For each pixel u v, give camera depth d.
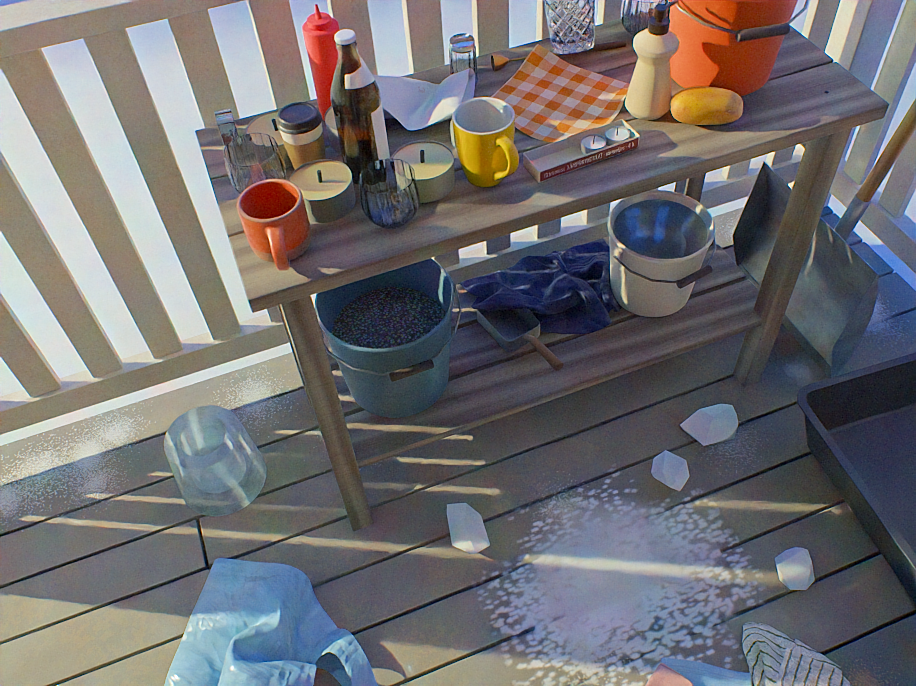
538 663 1.529
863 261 1.660
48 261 1.535
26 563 1.707
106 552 1.714
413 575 1.650
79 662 1.573
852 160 2.037
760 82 1.367
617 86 1.406
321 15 1.272
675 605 1.585
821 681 1.454
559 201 1.232
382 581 1.645
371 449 1.579
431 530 1.710
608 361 1.684
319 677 1.534
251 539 1.717
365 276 1.186
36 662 1.577
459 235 1.198
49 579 1.683
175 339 1.784
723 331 1.718
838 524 1.675
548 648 1.546
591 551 1.662
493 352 1.713
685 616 1.572
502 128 1.174
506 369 1.684
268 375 1.986
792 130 1.311
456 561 1.664
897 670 1.492
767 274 1.665
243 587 1.604
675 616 1.572
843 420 1.787
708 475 1.759
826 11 1.801
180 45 1.342
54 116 1.349
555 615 1.586
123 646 1.588
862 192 1.749
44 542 1.736
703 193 2.066
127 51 1.318
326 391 1.364
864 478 1.716
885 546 1.577
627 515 1.710
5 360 1.659
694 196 1.884
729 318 1.740
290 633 1.543
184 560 1.694
